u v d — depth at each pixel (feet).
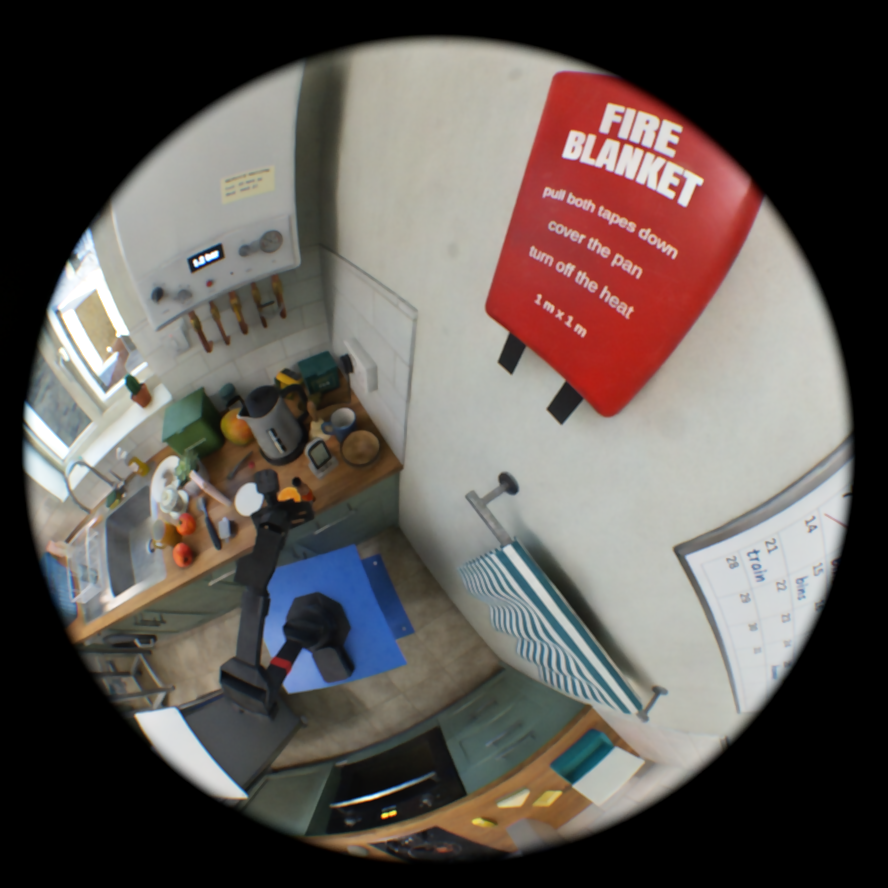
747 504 0.281
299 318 2.420
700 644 0.403
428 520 2.807
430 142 0.457
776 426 0.180
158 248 0.471
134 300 0.779
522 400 0.892
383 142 0.569
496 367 0.923
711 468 0.374
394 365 1.617
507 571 1.013
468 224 0.640
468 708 2.681
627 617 0.778
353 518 3.175
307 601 2.024
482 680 3.563
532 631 1.034
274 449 2.122
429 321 1.125
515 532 1.344
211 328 1.710
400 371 1.582
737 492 0.309
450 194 0.598
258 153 0.439
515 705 2.212
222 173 0.405
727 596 0.312
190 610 2.028
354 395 2.924
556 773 0.811
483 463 1.317
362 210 1.038
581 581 1.000
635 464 0.592
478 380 1.049
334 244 1.589
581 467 0.784
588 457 0.742
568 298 0.435
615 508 0.711
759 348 0.174
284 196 0.835
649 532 0.606
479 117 0.279
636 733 0.741
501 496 1.309
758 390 0.208
